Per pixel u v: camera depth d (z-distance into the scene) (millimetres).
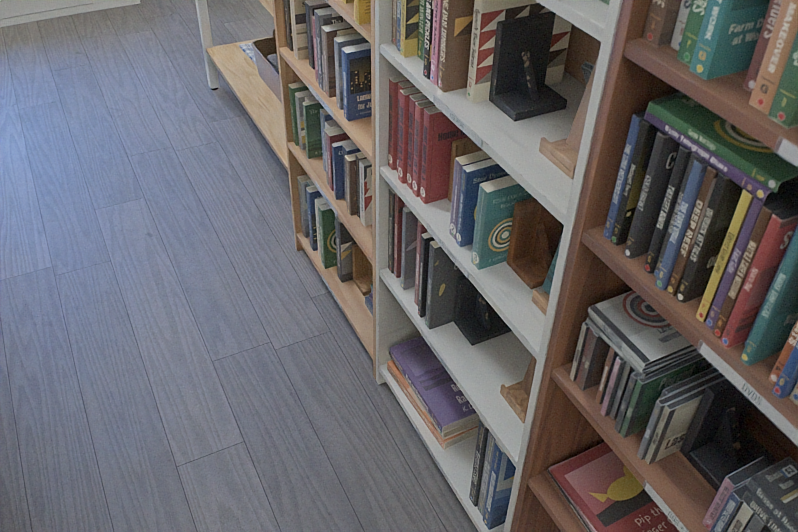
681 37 848
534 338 1292
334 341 2295
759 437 1145
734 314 860
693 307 940
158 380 2163
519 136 1245
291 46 2115
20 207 2770
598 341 1136
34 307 2375
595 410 1177
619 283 1179
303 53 2077
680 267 925
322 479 1927
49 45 3812
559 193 1122
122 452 1974
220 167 3006
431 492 1907
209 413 2078
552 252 1443
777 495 904
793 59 701
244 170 2994
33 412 2063
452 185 1559
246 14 4165
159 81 3542
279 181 2943
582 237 1058
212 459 1965
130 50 3785
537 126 1272
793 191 804
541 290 1386
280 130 2837
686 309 937
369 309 2278
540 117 1295
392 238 1805
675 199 909
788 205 788
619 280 1173
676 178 891
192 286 2468
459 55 1322
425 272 1672
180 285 2470
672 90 964
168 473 1930
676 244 914
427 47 1357
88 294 2427
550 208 1111
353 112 1829
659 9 842
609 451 1451
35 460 1946
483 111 1307
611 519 1340
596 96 945
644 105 956
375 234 1837
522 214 1355
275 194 2875
